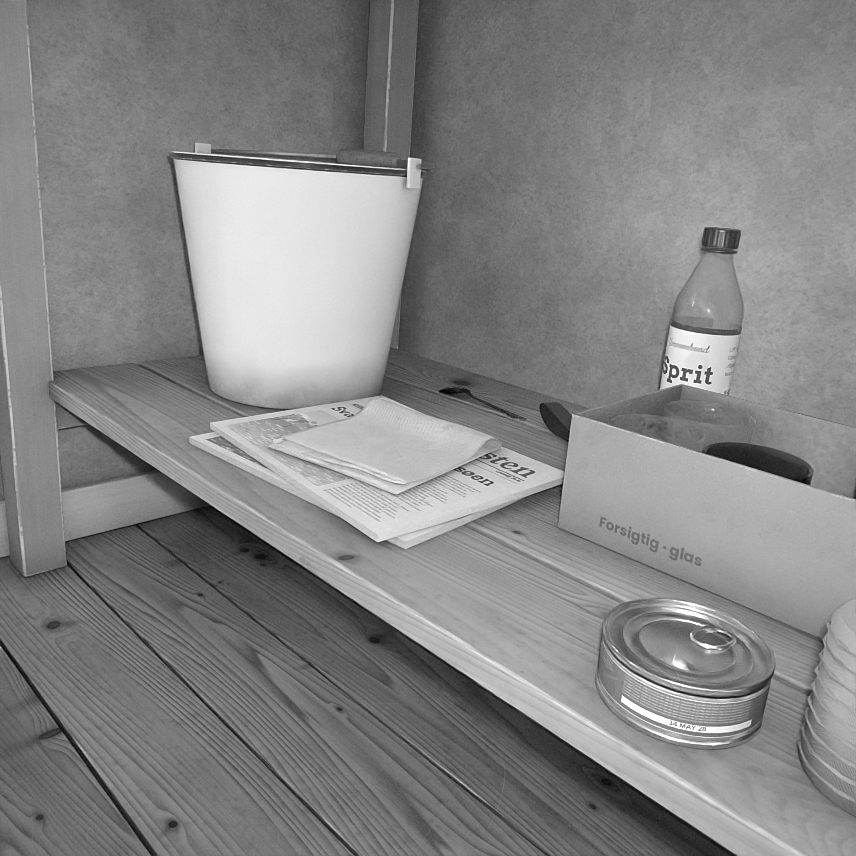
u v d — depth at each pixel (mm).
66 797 634
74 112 922
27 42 801
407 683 807
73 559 997
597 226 1005
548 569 556
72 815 618
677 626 438
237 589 957
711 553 535
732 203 877
